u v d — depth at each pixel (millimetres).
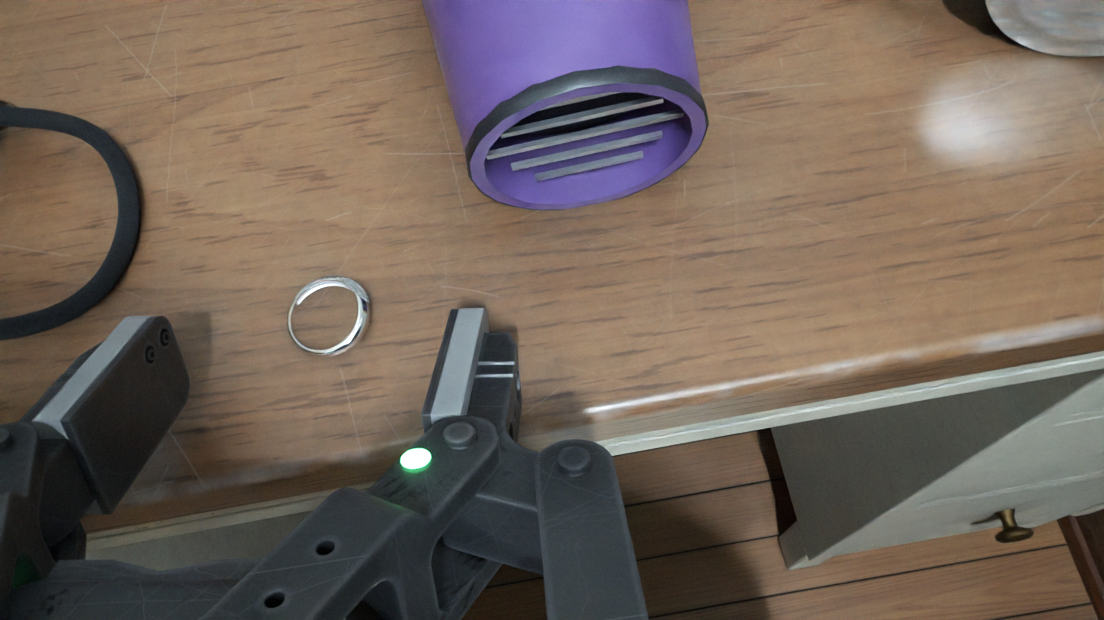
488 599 883
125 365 162
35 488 132
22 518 123
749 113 216
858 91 216
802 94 217
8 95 236
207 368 198
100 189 221
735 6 230
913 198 203
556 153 193
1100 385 323
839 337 190
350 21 238
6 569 112
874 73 218
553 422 188
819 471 693
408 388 193
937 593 854
